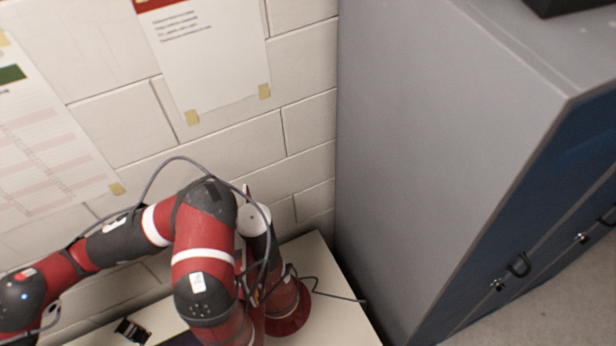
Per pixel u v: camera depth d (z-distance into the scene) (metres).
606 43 0.470
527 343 1.950
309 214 1.459
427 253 0.895
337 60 0.948
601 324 1.987
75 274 0.870
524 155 0.510
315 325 1.323
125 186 0.944
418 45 0.627
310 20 0.829
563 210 0.857
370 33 0.750
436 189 0.749
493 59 0.496
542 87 0.446
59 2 0.602
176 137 0.905
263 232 0.857
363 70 0.836
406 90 0.711
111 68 0.714
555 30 0.487
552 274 1.879
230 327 0.730
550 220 0.875
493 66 0.500
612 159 0.713
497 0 0.527
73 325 1.299
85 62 0.686
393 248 1.084
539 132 0.474
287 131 1.059
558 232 1.046
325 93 1.015
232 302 0.683
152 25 0.689
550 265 1.551
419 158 0.762
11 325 0.768
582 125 0.505
